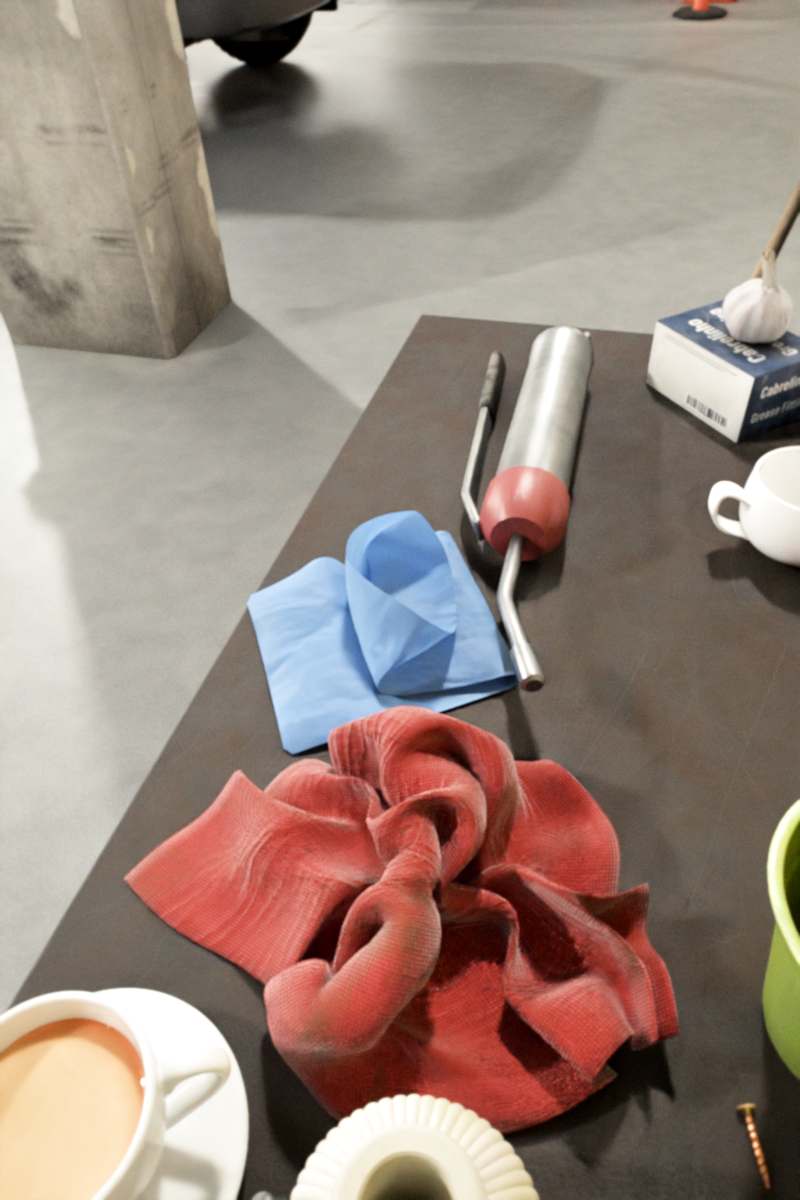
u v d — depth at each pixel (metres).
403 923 0.355
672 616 0.565
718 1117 0.353
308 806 0.452
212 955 0.413
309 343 2.765
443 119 4.590
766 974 0.370
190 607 1.877
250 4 3.923
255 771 0.490
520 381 0.798
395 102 4.893
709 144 4.060
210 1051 0.318
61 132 2.301
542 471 0.591
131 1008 0.383
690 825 0.452
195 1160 0.343
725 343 0.705
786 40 5.548
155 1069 0.309
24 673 1.756
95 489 2.224
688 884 0.428
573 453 0.644
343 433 2.363
